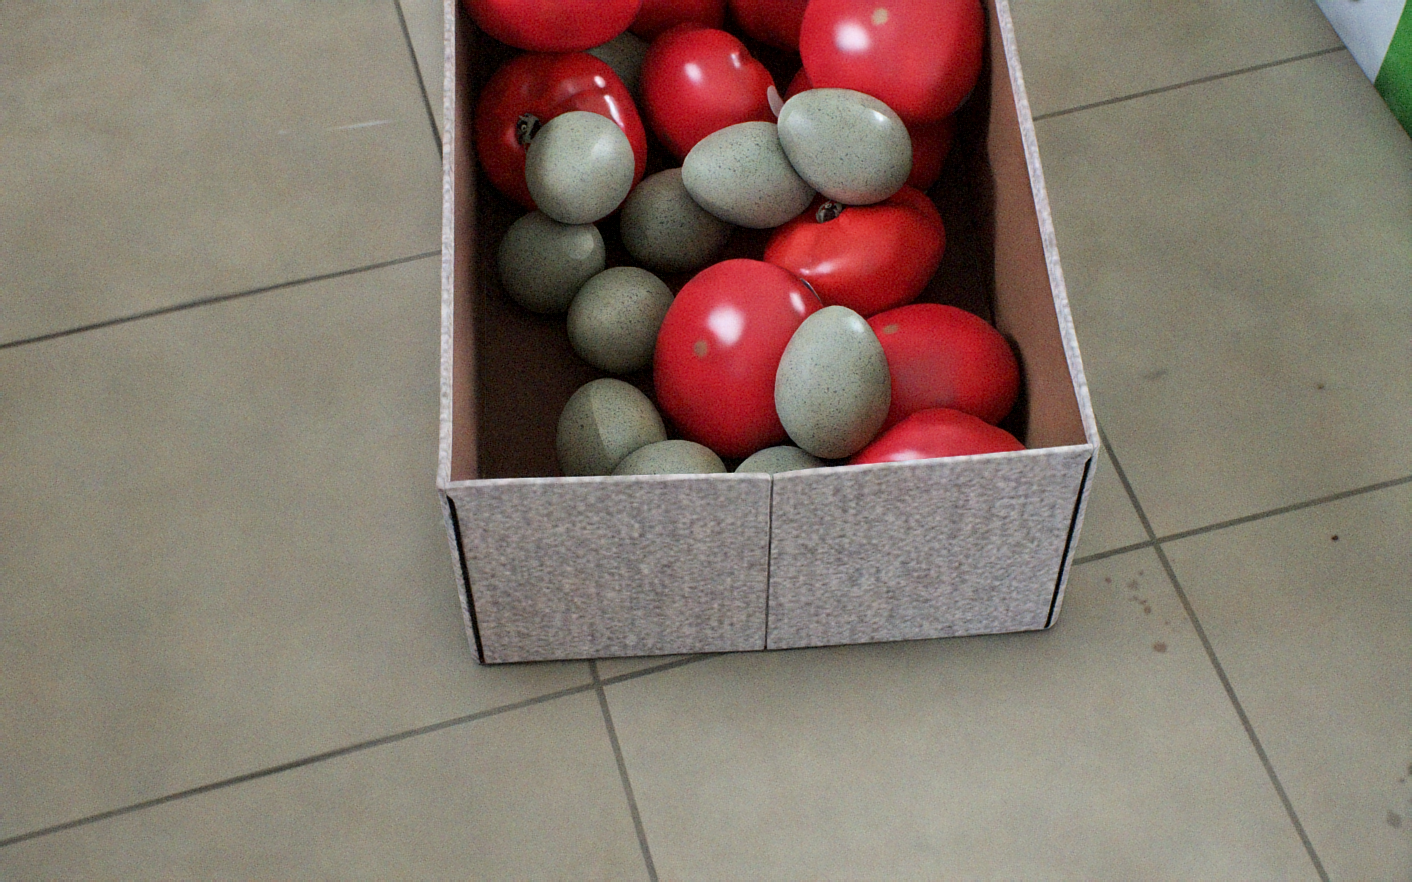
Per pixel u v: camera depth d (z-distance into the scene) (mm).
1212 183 1256
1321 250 1225
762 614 1041
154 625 1089
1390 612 1085
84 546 1118
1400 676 1064
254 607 1094
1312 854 1009
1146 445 1147
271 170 1272
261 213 1252
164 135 1289
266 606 1095
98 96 1308
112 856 1016
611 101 1185
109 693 1067
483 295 1213
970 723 1050
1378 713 1052
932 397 1073
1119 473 1136
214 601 1097
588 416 1090
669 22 1247
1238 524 1117
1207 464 1139
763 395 1078
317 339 1196
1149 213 1244
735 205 1142
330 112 1299
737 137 1140
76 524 1126
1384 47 1278
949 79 1136
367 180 1267
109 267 1229
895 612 1050
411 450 1151
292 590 1100
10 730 1056
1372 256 1222
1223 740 1044
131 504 1133
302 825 1023
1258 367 1177
